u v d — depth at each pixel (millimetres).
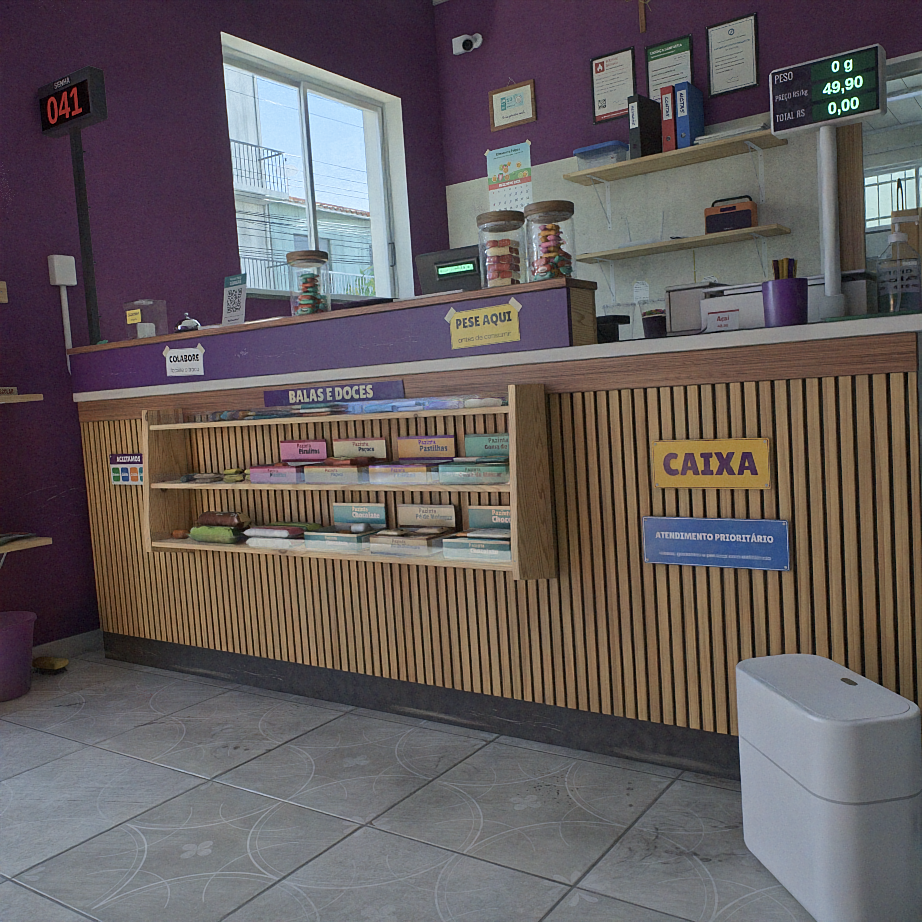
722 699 1838
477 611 2175
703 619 1844
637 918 1398
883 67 1694
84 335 3205
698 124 4097
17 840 1797
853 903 1293
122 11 3349
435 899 1488
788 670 1511
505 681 2141
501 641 2136
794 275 1729
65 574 3135
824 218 1779
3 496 2959
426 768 2010
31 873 1663
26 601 3019
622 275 4488
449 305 2121
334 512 2385
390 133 4772
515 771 1964
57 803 1957
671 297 2080
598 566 1969
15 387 2884
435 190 4957
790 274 1720
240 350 2545
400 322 2210
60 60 3144
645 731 1954
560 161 4620
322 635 2478
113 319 3301
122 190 3339
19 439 3005
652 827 1680
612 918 1402
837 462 1667
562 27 4540
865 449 1636
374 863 1616
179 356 2697
